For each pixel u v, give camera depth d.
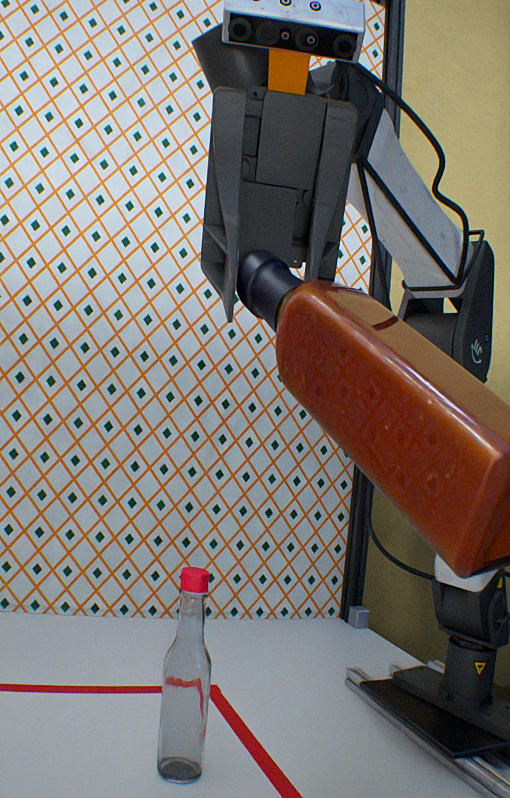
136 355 1.043
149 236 1.045
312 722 0.758
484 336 0.653
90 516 1.023
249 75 0.466
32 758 0.591
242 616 1.121
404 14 1.180
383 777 0.641
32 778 0.558
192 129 1.065
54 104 0.982
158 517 1.063
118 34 1.014
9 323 0.969
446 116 1.321
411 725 0.711
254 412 1.119
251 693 0.822
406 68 1.285
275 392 1.132
